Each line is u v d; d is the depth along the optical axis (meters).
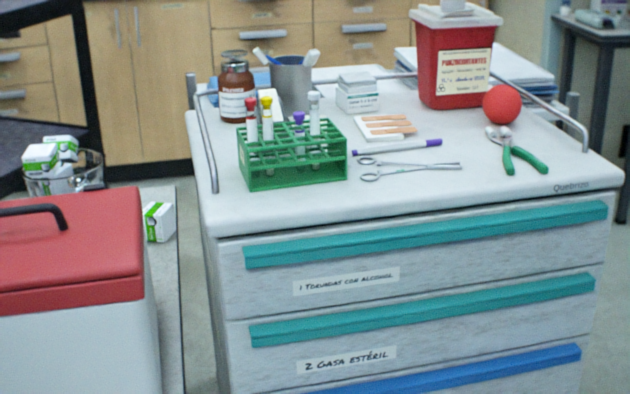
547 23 2.767
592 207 0.921
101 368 0.784
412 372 0.997
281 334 0.889
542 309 1.004
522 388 1.064
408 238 0.872
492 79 1.430
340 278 0.902
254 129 0.896
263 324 0.901
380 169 0.959
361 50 3.199
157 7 2.947
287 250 0.840
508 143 1.010
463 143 1.041
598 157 0.984
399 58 1.657
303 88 1.137
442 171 0.949
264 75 1.605
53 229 0.820
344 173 0.929
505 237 0.934
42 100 3.015
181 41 3.028
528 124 1.113
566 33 2.703
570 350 1.029
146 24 2.968
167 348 0.928
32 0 1.745
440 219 0.899
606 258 2.569
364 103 1.168
